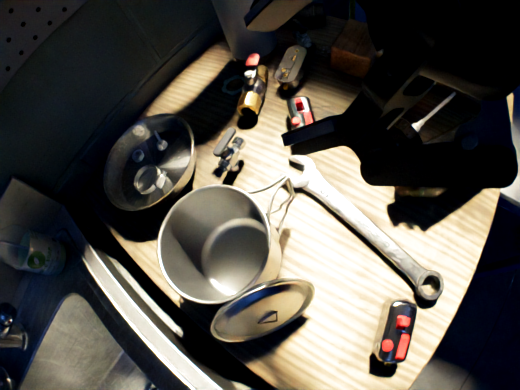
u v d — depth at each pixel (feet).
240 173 1.083
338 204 0.917
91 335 1.232
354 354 0.733
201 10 1.313
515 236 2.867
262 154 1.094
